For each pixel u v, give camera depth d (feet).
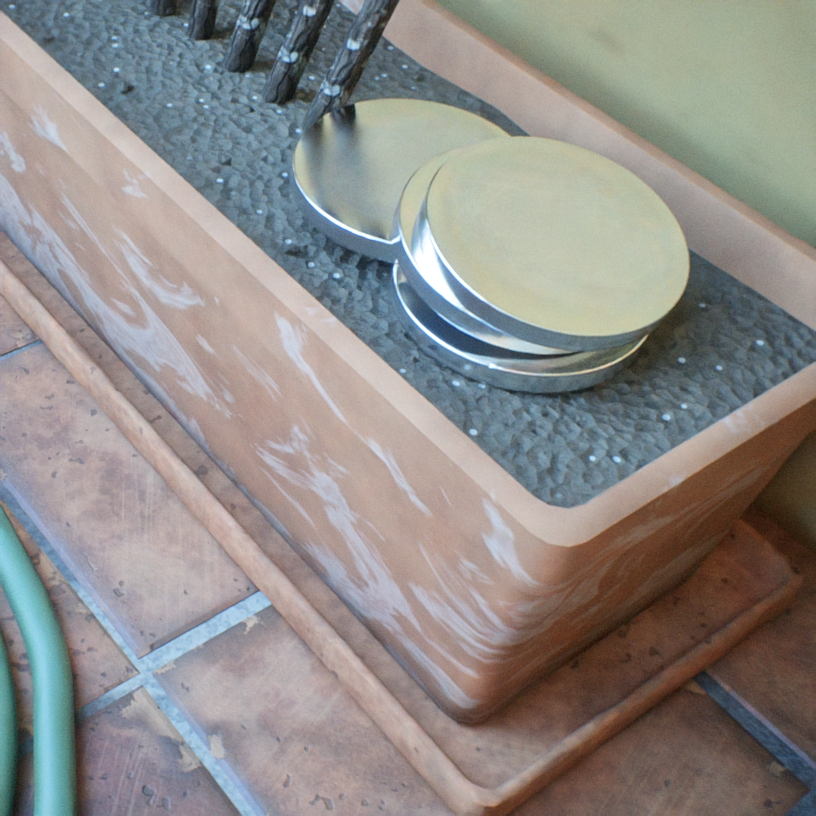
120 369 2.197
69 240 2.115
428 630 1.672
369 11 1.734
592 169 1.626
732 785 1.750
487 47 1.912
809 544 2.022
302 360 1.549
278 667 1.834
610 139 1.783
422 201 1.594
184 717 1.776
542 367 1.513
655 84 1.893
